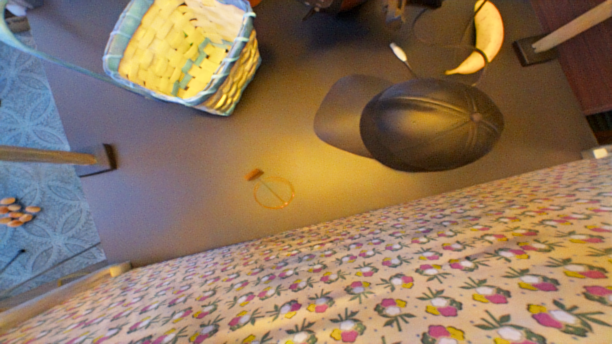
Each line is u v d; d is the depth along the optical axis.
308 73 0.361
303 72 0.361
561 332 0.079
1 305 0.513
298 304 0.137
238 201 0.347
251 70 0.315
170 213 0.346
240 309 0.147
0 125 1.247
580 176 0.264
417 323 0.099
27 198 1.221
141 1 0.252
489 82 0.360
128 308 0.193
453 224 0.208
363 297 0.128
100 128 0.355
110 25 0.366
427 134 0.249
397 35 0.366
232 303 0.158
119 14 0.367
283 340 0.108
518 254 0.134
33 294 0.550
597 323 0.079
